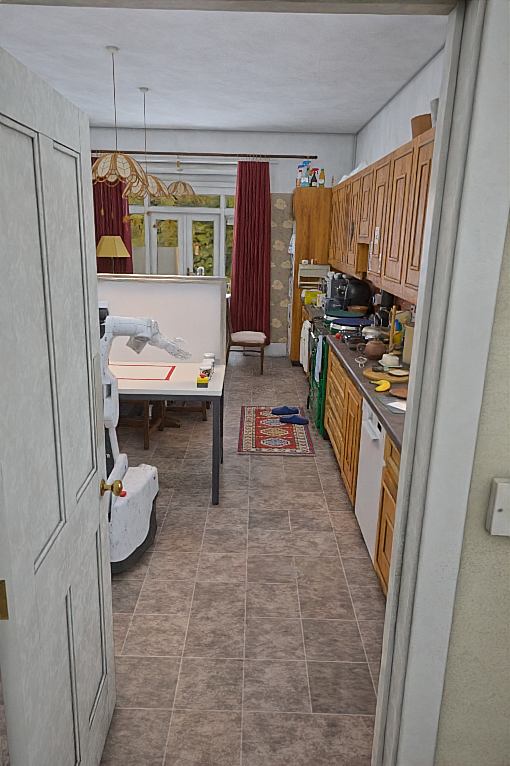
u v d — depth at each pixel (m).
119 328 2.770
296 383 6.490
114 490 1.740
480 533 0.875
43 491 1.253
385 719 1.031
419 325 0.845
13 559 1.060
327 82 4.761
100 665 1.848
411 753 0.970
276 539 3.172
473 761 0.991
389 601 0.982
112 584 2.737
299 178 6.784
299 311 7.130
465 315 0.771
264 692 2.122
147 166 7.492
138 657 2.278
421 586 0.884
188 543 3.109
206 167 7.486
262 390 6.166
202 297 3.906
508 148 0.714
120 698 2.080
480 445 0.836
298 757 1.867
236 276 7.445
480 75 0.695
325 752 1.888
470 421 0.811
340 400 3.862
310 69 4.400
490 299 0.764
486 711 0.963
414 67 4.295
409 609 0.914
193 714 2.019
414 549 0.885
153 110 6.046
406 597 0.920
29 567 1.144
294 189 6.995
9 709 1.136
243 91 5.130
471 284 0.759
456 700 0.958
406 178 3.381
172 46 3.942
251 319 7.697
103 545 1.799
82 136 1.479
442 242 0.788
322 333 4.619
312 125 6.640
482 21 0.692
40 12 3.406
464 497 0.843
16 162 1.072
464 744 0.982
